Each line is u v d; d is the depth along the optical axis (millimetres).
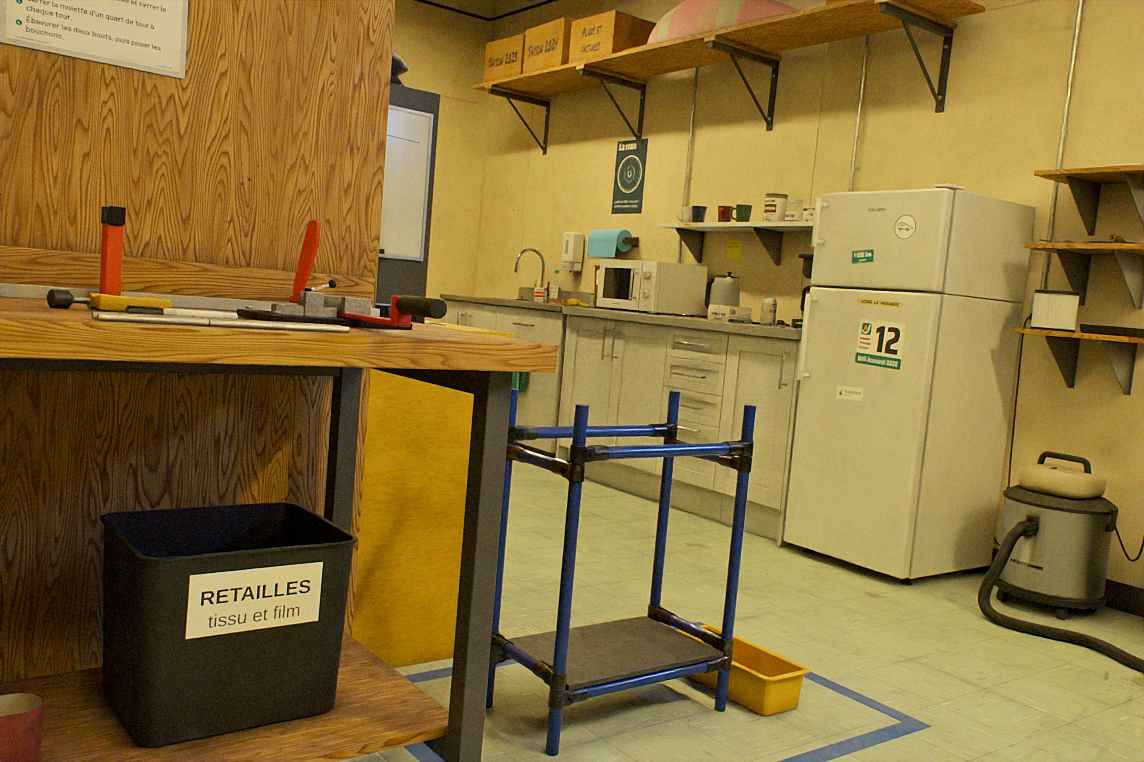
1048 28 3843
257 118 1957
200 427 1961
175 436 1934
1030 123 3890
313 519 1820
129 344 1197
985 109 4040
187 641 1518
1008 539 3349
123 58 1799
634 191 5771
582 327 5180
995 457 3874
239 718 1588
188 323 1262
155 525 1753
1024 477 3509
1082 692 2728
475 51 6948
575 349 5229
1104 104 3671
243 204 1960
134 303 1442
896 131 4370
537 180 6561
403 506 2426
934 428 3602
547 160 6474
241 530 1846
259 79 1950
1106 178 3535
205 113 1897
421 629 2499
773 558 3894
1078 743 2384
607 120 5984
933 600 3501
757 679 2375
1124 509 3588
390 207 4324
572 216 6247
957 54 4145
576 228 6212
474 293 7181
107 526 1630
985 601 3341
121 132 1814
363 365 1383
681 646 2367
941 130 4196
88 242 1803
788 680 2391
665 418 4658
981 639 3110
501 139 6920
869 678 2684
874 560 3679
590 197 6103
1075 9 3763
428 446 2448
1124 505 3588
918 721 2424
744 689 2411
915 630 3140
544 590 3215
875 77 4463
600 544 3876
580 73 5447
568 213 6281
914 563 3627
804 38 4550
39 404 1787
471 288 7154
